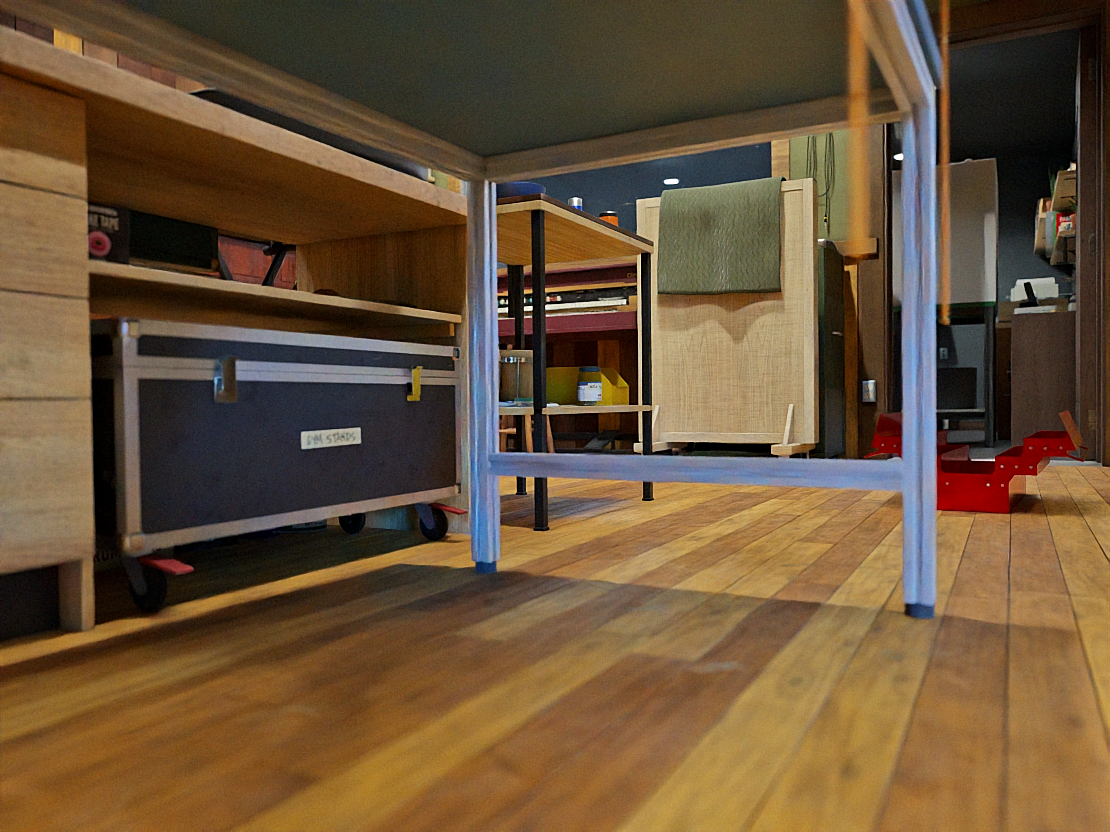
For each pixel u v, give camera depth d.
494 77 1.189
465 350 2.063
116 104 1.218
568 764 0.752
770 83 1.223
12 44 1.076
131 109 1.240
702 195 3.666
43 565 1.160
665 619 1.244
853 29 0.431
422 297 2.117
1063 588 1.417
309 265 2.284
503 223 2.254
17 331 1.111
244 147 1.428
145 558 1.313
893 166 8.395
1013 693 0.917
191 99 1.311
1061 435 2.735
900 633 1.156
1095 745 0.778
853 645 1.102
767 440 3.592
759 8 0.988
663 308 3.795
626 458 1.450
